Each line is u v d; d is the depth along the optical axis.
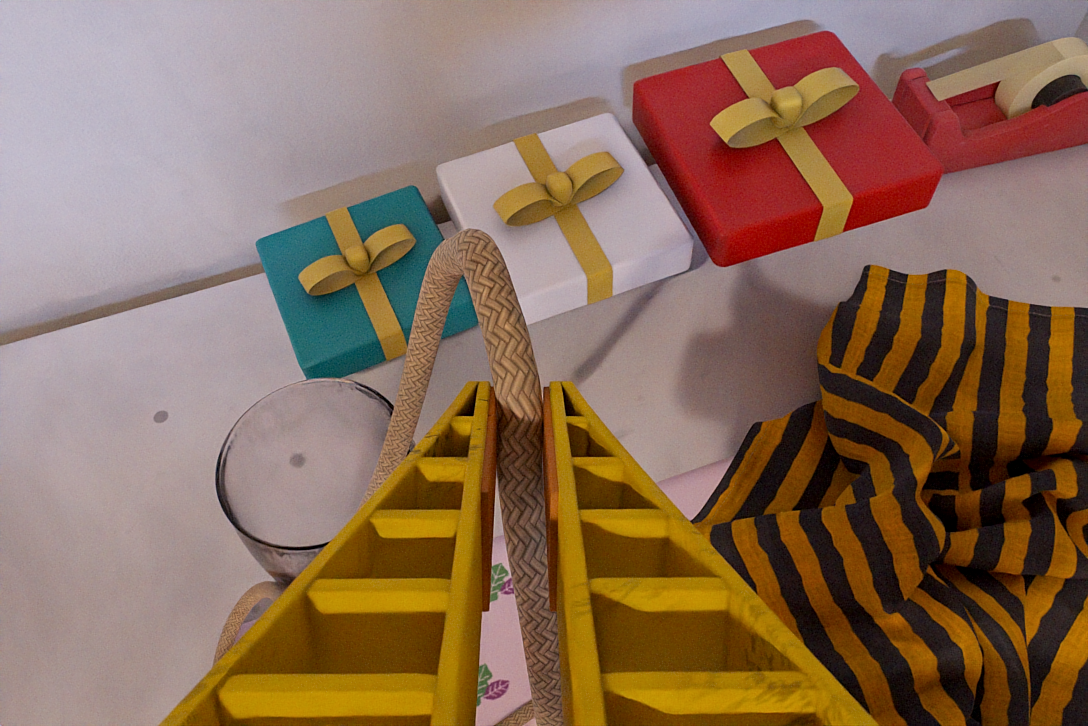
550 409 0.148
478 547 0.113
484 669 0.475
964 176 0.645
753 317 0.588
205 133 0.555
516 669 0.474
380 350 0.511
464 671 0.084
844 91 0.544
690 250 0.522
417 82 0.574
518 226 0.528
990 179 0.642
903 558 0.435
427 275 0.204
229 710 0.079
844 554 0.454
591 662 0.082
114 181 0.562
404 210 0.555
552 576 0.123
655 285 0.607
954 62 0.722
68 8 0.468
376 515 0.110
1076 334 0.556
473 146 0.633
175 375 0.588
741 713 0.081
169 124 0.542
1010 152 0.640
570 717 0.091
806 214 0.506
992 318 0.577
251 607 0.458
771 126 0.540
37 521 0.536
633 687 0.080
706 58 0.635
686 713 0.080
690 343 0.580
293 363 0.588
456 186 0.548
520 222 0.525
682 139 0.540
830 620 0.473
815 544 0.461
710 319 0.589
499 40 0.568
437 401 0.566
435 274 0.199
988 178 0.643
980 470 0.506
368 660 0.097
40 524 0.535
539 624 0.165
